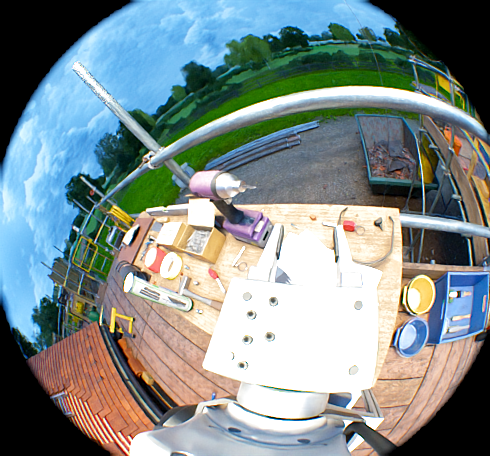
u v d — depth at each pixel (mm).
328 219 448
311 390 56
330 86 8067
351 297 85
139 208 11714
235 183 318
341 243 129
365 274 322
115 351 1446
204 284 548
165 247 728
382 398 433
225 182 321
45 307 36357
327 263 391
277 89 11860
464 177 461
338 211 443
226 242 592
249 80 23722
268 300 95
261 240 480
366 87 182
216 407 63
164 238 674
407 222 416
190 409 110
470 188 389
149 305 1895
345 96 215
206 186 344
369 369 53
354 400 478
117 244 3300
